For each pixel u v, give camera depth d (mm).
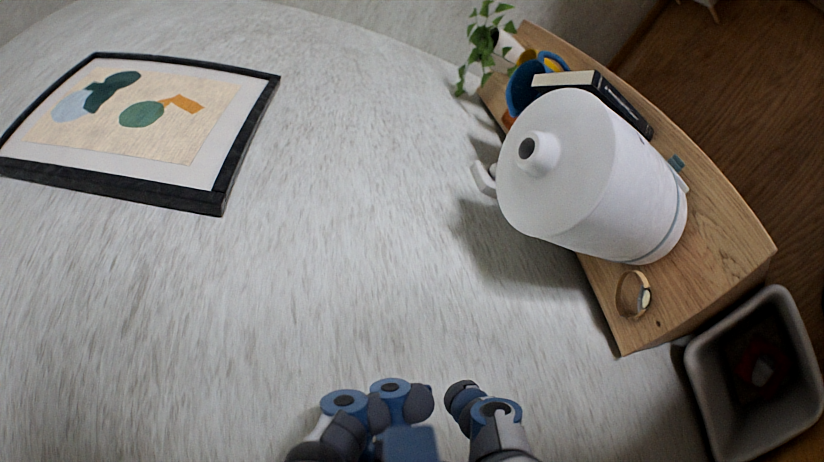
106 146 216
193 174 268
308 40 680
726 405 484
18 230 111
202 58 423
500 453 103
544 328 404
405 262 360
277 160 361
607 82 341
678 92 942
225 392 185
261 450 172
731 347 566
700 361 529
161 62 342
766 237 238
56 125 174
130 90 276
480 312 366
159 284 201
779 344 418
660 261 395
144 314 179
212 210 260
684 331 517
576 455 288
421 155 535
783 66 447
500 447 106
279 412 198
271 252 281
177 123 293
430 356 296
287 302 259
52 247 140
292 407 205
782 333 493
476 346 331
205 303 217
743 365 502
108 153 215
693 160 352
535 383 334
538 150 283
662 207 295
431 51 1129
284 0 829
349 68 657
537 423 298
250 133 337
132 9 425
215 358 196
